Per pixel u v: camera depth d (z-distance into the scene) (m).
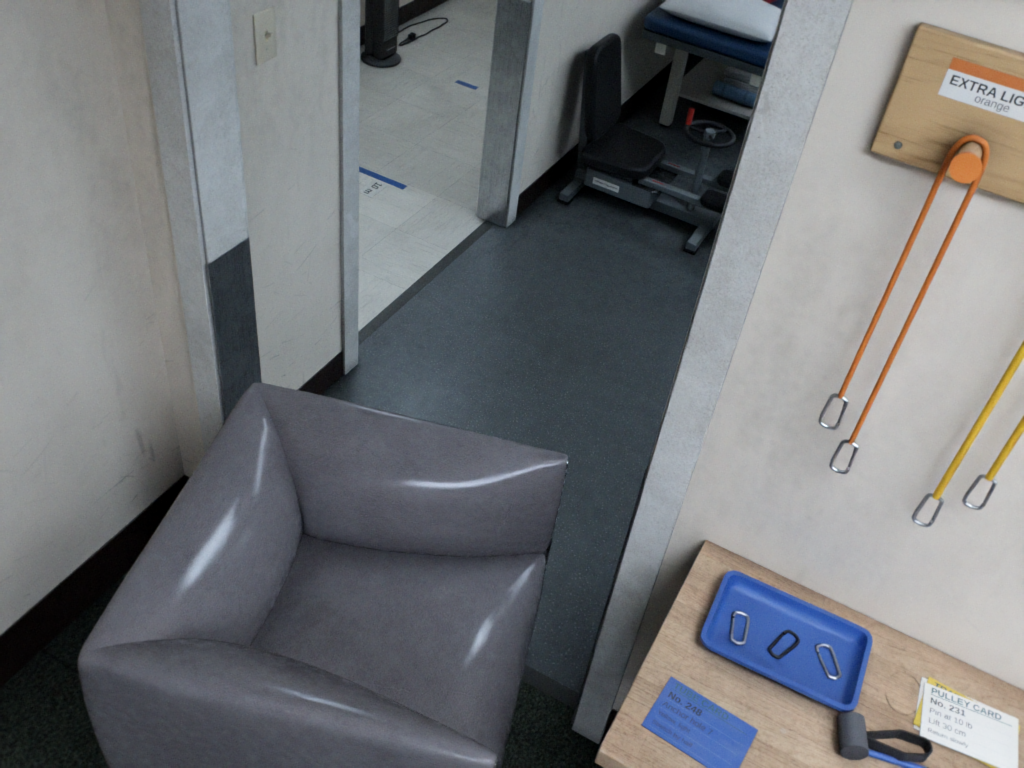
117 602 1.574
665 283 3.716
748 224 1.336
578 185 4.093
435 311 3.411
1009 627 1.525
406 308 3.403
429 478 1.928
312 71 2.336
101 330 2.037
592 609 2.558
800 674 1.544
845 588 1.645
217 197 1.925
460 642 1.872
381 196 3.921
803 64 1.180
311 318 2.801
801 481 1.561
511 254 3.730
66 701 2.186
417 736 1.470
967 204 1.140
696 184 3.917
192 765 1.627
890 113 1.156
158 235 2.012
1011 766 1.466
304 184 2.498
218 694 1.485
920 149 1.162
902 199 1.228
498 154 3.675
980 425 1.291
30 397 1.929
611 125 4.005
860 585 1.625
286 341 2.727
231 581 1.722
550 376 3.230
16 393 1.891
